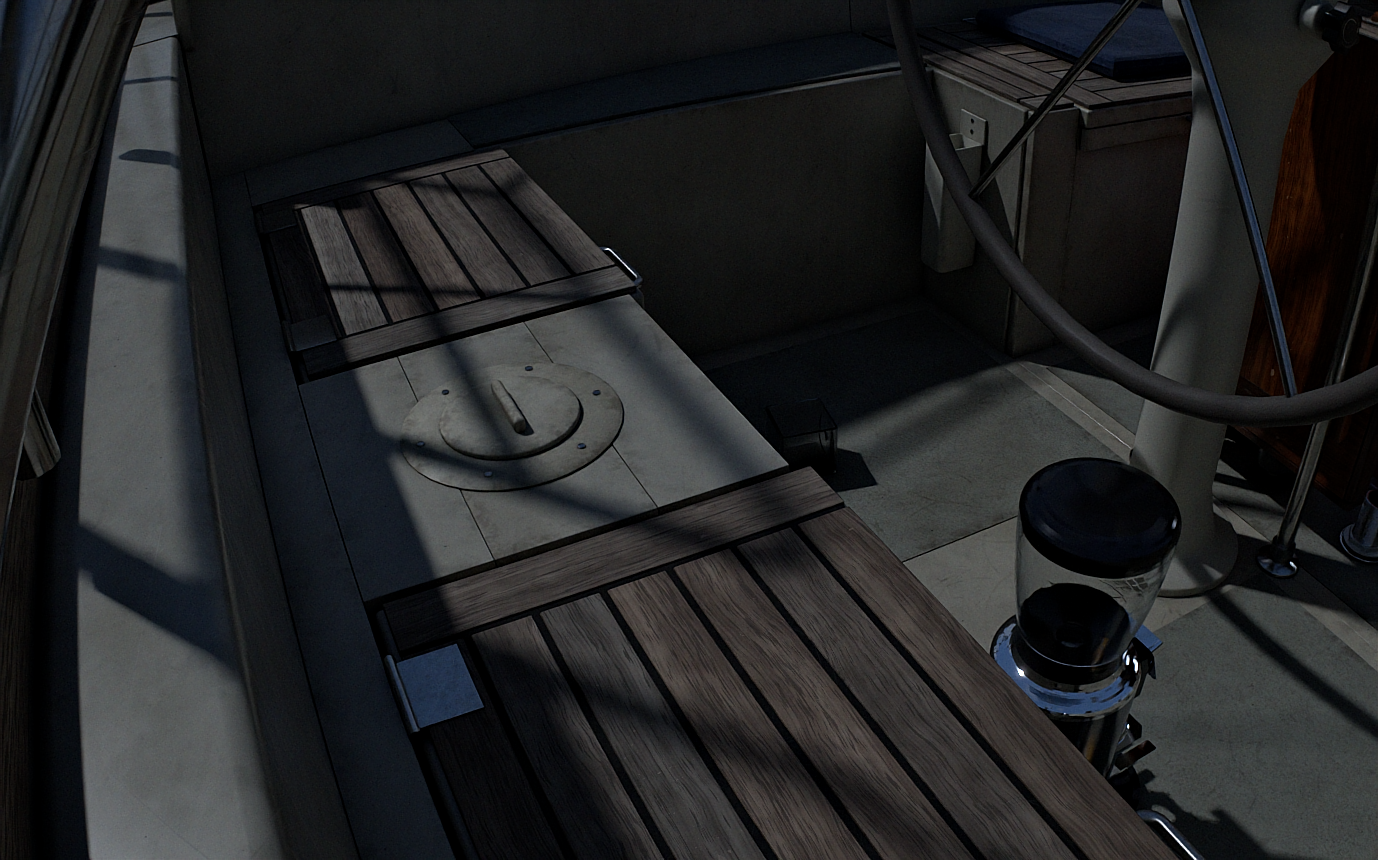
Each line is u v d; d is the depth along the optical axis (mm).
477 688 665
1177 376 1193
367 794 599
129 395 524
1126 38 1689
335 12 1436
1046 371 1716
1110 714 838
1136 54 1645
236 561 459
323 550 779
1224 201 1058
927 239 1734
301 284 1137
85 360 558
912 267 1896
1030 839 555
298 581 752
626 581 743
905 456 1546
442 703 652
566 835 574
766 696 653
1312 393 868
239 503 571
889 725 629
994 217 1676
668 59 1734
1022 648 859
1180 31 989
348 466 864
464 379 955
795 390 1694
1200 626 1238
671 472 841
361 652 694
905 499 1468
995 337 1769
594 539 778
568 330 1025
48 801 315
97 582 405
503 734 634
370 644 700
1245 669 1174
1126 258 1756
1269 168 1031
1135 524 762
